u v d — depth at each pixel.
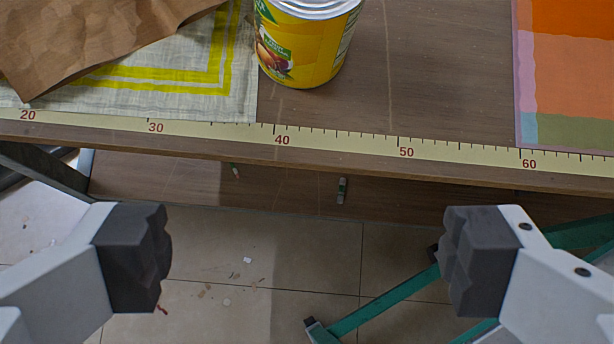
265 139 0.364
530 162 0.370
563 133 0.377
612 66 0.393
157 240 0.098
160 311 1.089
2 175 1.096
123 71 0.371
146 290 0.091
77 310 0.085
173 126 0.363
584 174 0.370
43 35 0.348
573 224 0.604
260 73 0.377
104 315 0.091
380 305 0.918
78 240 0.086
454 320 1.116
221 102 0.369
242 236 1.139
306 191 0.957
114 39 0.366
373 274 1.133
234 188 0.951
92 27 0.358
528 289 0.083
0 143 0.639
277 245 1.138
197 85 0.371
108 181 0.942
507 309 0.089
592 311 0.073
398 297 0.923
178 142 0.360
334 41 0.311
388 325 1.106
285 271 1.124
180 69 0.373
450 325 1.113
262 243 1.138
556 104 0.382
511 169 0.368
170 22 0.376
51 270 0.078
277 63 0.344
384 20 0.394
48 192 1.142
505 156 0.370
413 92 0.380
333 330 0.903
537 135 0.375
